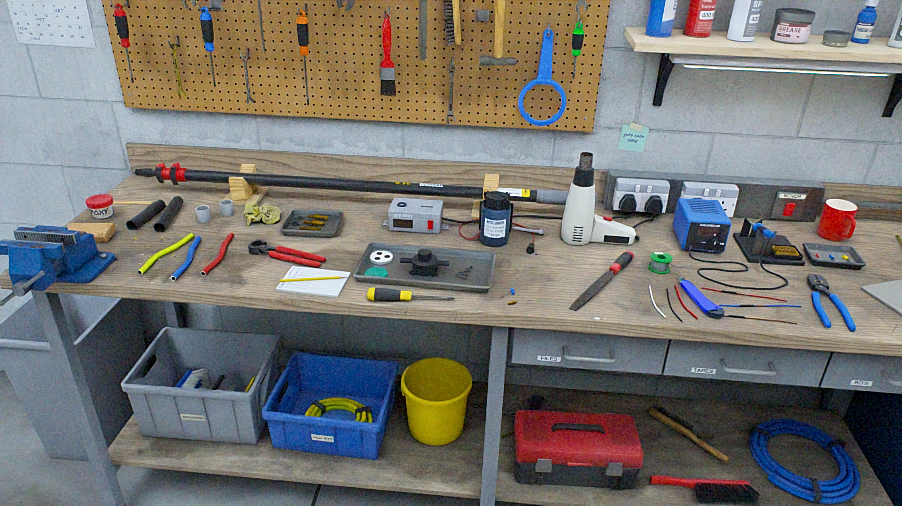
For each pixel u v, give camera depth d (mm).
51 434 2191
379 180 2056
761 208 1924
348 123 1996
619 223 1778
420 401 1976
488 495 1858
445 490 1933
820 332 1458
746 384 2325
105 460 1967
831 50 1582
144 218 1821
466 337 2344
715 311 1494
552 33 1751
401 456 2042
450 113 1883
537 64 1833
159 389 1962
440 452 2059
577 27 1723
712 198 1882
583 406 2252
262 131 2036
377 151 2031
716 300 1561
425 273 1615
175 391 1961
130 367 2310
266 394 2128
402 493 2167
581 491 1940
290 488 2175
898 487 2014
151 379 2132
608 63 1836
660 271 1662
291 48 1878
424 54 1788
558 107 1886
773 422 2161
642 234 1842
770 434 2112
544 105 1887
